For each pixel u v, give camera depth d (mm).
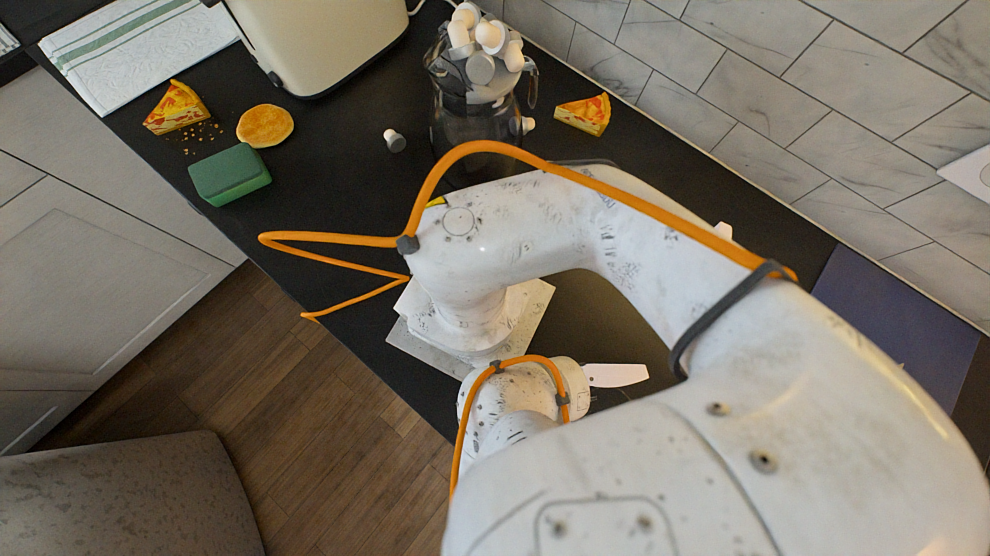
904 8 355
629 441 109
